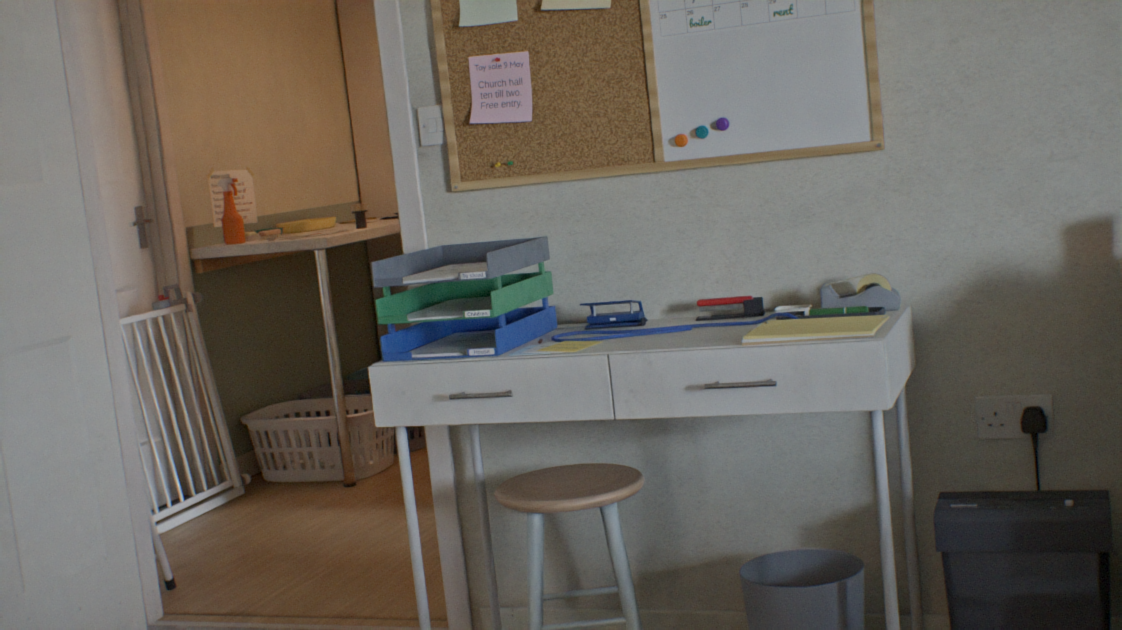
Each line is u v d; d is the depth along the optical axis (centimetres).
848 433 285.9
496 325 300.5
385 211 622.5
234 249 496.1
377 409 271.4
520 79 297.0
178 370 502.5
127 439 357.2
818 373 240.5
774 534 294.6
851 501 287.9
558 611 313.3
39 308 324.8
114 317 357.0
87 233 342.1
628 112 290.1
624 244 296.3
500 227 305.4
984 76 266.4
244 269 537.8
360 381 580.6
